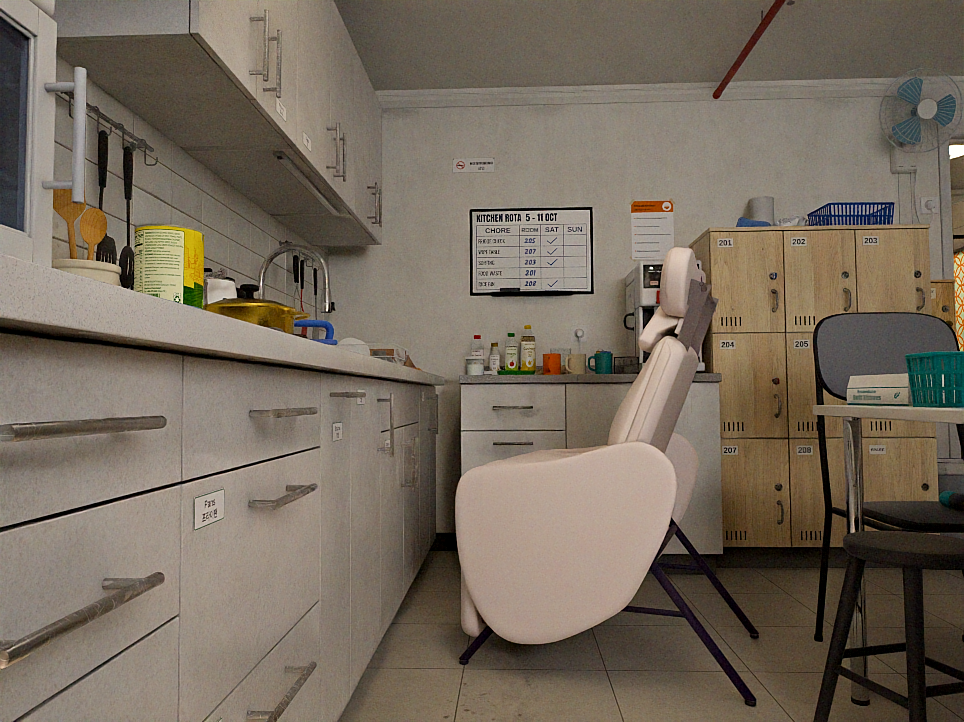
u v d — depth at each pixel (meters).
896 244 3.194
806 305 3.198
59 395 0.567
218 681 0.866
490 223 3.655
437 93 3.703
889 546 1.517
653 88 3.654
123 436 0.659
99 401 0.622
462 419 3.086
